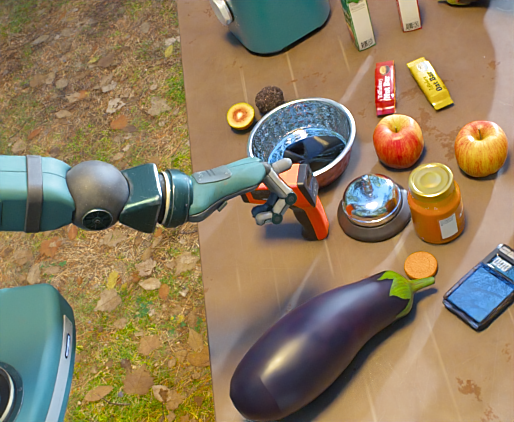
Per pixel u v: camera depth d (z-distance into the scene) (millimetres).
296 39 1504
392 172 1266
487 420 985
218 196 917
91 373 2258
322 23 1516
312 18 1492
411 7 1412
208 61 1566
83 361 2289
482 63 1354
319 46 1499
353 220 1192
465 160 1183
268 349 1009
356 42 1442
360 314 1040
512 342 1037
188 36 1633
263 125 1337
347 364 1042
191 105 1500
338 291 1061
